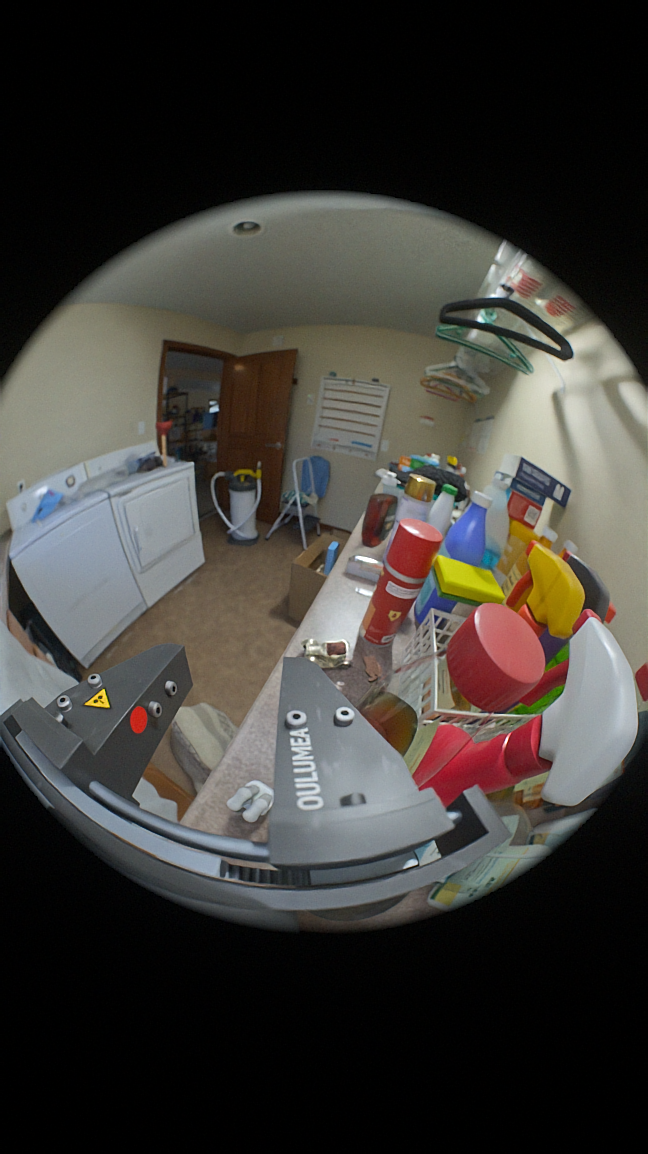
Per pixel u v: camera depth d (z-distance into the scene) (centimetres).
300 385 186.9
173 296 49.7
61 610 56.3
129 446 119.6
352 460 215.8
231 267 38.3
